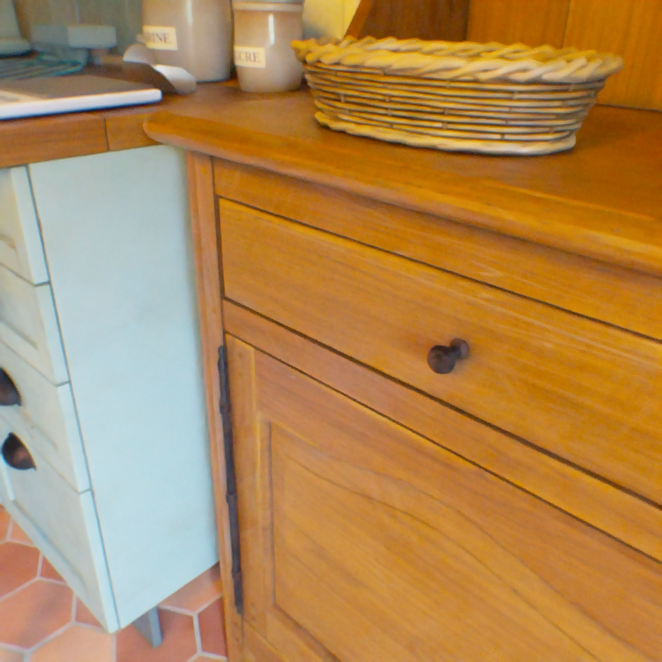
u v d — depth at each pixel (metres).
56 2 1.598
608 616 0.483
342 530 0.700
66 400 0.826
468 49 0.628
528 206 0.394
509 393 0.479
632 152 0.524
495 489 0.520
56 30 1.247
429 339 0.516
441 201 0.429
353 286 0.557
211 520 1.119
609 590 0.475
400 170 0.461
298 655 0.867
